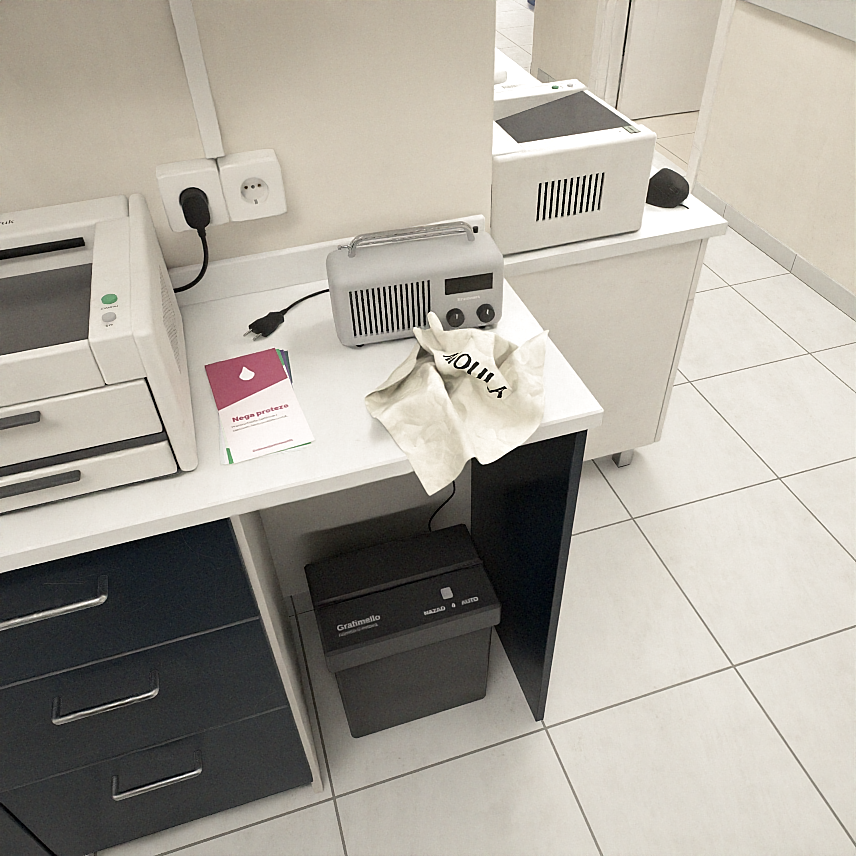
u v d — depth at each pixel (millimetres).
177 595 943
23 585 853
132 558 877
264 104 1024
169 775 1216
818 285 2708
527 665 1518
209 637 1017
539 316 1612
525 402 909
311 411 955
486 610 1343
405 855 1375
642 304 1680
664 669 1635
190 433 862
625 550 1880
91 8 895
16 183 993
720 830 1389
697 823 1400
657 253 1598
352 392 981
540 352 941
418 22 1016
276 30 970
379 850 1383
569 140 1416
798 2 2500
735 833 1385
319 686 1631
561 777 1470
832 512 1951
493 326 1084
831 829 1385
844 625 1702
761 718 1546
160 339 786
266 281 1165
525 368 930
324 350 1053
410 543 1456
